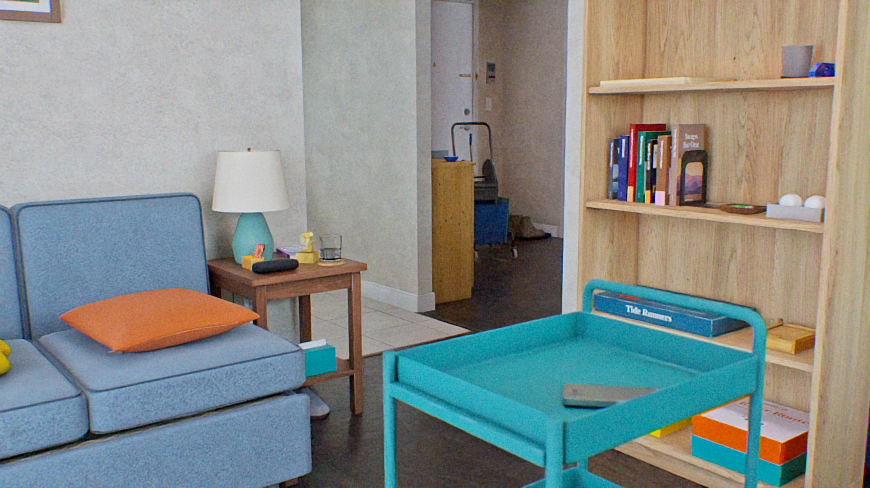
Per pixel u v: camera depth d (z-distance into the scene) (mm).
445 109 6976
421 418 2809
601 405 1057
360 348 2818
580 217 2532
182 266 2643
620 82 2378
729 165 2416
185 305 2175
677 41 2515
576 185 2944
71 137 2588
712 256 2494
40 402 1789
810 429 1997
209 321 2157
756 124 2333
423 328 4006
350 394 2851
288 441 2190
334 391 3092
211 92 2859
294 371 2175
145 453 1944
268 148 3023
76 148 2602
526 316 4232
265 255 2774
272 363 2129
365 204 4645
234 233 2785
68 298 2430
